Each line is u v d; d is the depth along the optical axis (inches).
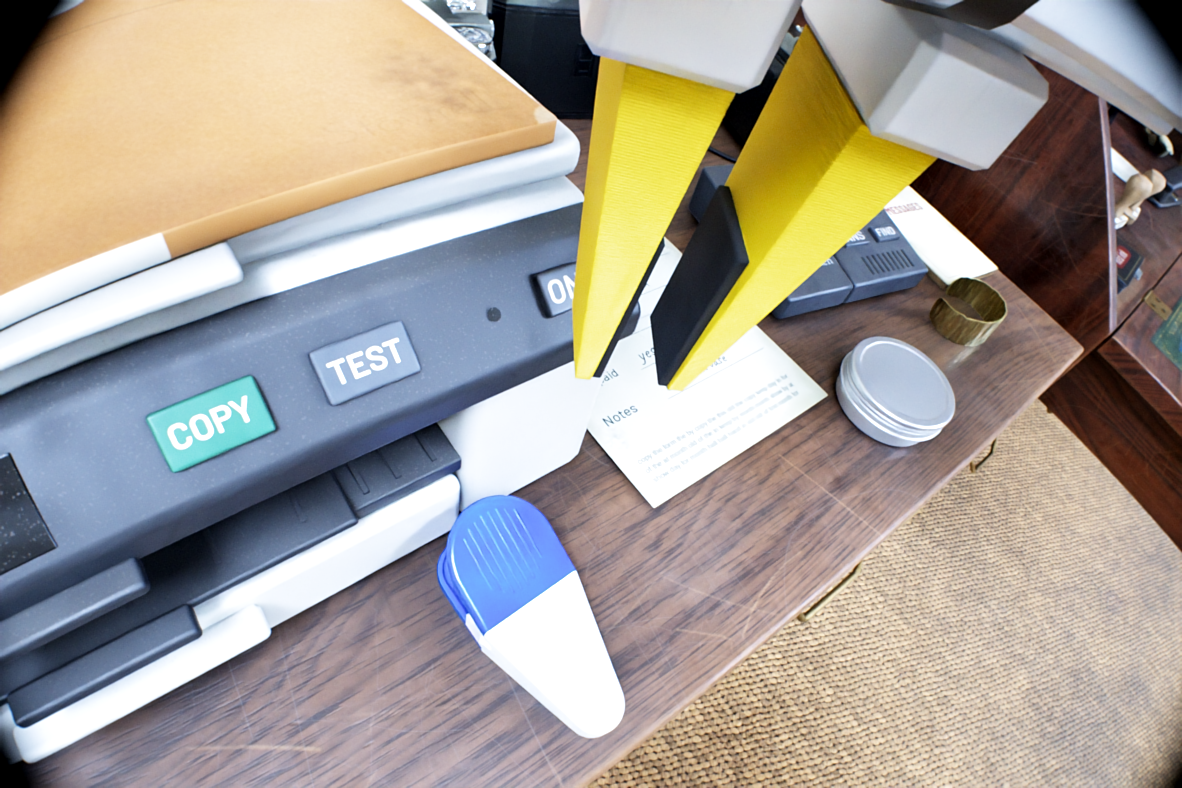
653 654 9.90
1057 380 22.49
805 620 20.05
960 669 43.57
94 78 5.74
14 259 4.18
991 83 2.09
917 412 13.15
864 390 13.18
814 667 41.44
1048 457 59.67
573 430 10.18
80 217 4.57
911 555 48.73
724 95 2.29
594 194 3.12
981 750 40.10
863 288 16.01
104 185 4.83
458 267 6.69
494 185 7.07
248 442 5.58
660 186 2.69
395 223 6.83
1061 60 2.23
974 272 18.81
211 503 5.46
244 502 5.77
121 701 6.40
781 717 38.94
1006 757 40.09
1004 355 17.00
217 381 5.41
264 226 5.37
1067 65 2.25
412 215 6.97
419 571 9.86
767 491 12.31
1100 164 17.71
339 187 5.62
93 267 4.43
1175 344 20.53
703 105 2.33
